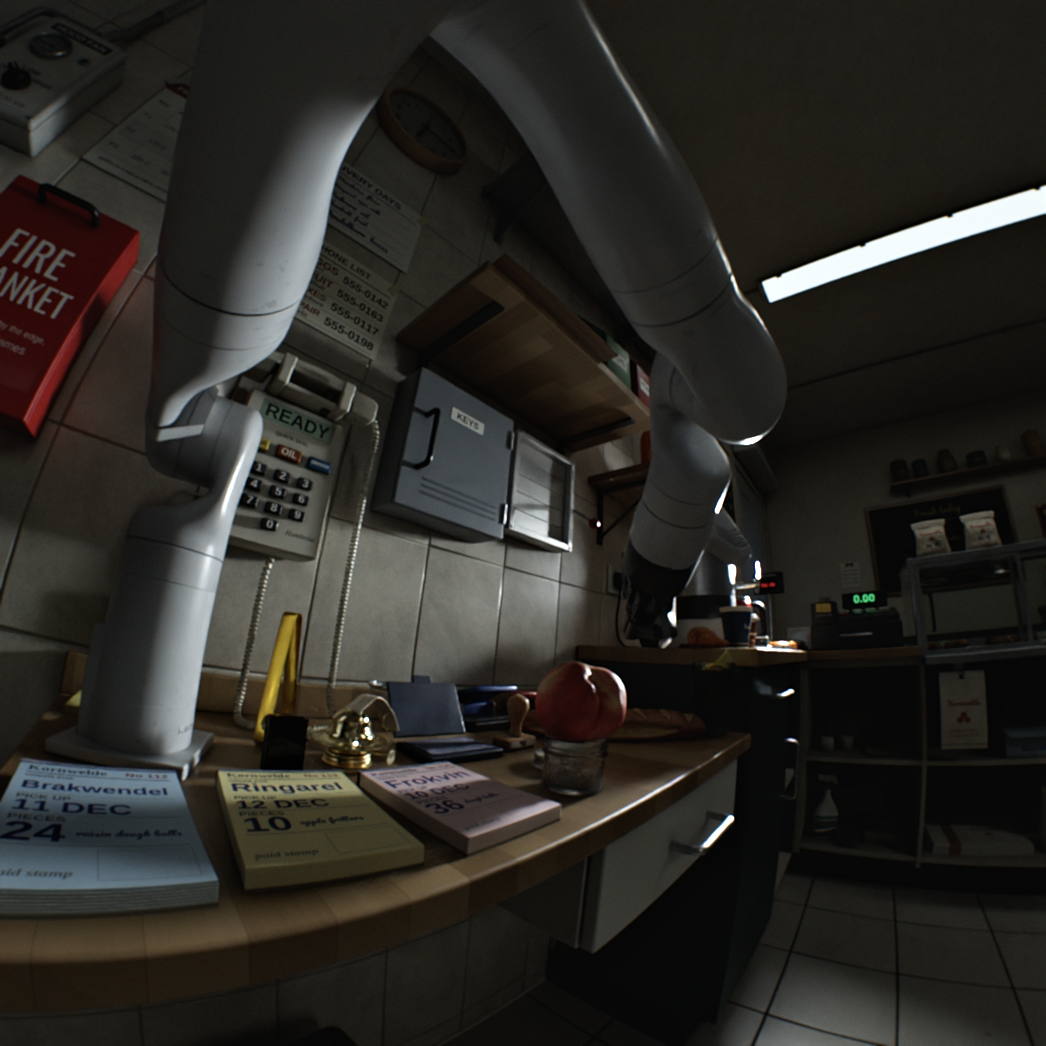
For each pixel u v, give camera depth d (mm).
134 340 439
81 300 339
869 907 828
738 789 656
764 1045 446
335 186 709
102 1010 217
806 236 1527
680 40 914
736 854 609
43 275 304
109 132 392
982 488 2110
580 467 1186
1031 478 1860
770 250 1651
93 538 383
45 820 114
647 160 150
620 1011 589
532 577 955
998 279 1331
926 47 653
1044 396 1841
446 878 192
